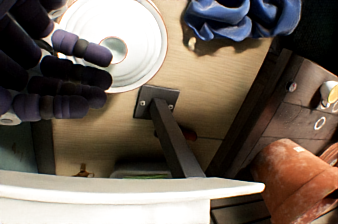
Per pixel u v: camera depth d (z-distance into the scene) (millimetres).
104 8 142
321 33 1267
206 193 96
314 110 530
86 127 282
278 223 399
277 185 442
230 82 310
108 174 350
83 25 143
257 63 304
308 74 437
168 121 229
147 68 186
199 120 336
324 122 592
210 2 213
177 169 171
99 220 126
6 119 70
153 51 177
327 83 453
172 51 256
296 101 478
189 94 301
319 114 552
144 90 270
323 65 1464
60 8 103
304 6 1103
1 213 99
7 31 71
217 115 341
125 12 148
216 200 574
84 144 298
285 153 486
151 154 350
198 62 275
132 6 151
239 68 300
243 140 505
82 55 113
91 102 101
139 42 162
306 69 425
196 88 298
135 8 152
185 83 288
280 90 437
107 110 277
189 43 256
